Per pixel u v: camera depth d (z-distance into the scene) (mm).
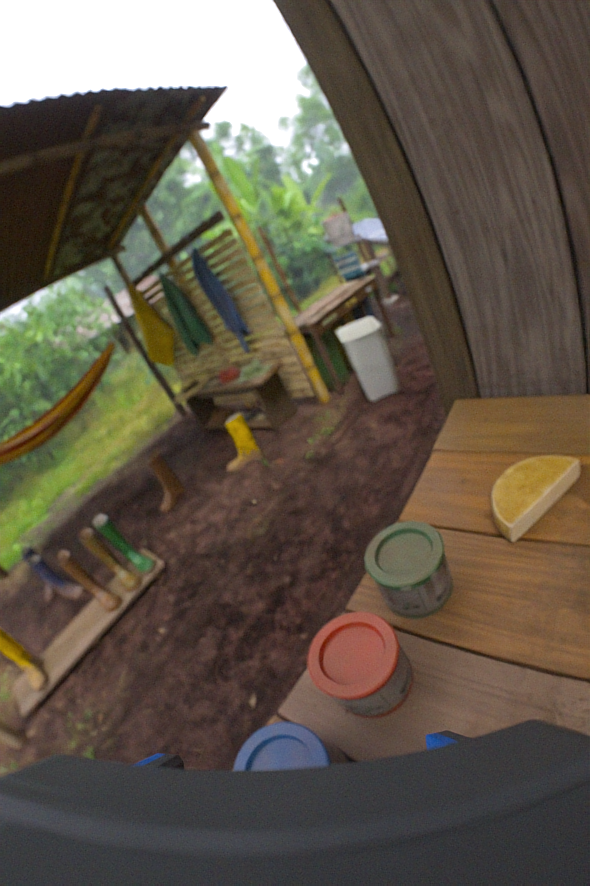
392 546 366
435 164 434
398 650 264
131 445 4550
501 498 389
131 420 5069
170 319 3328
